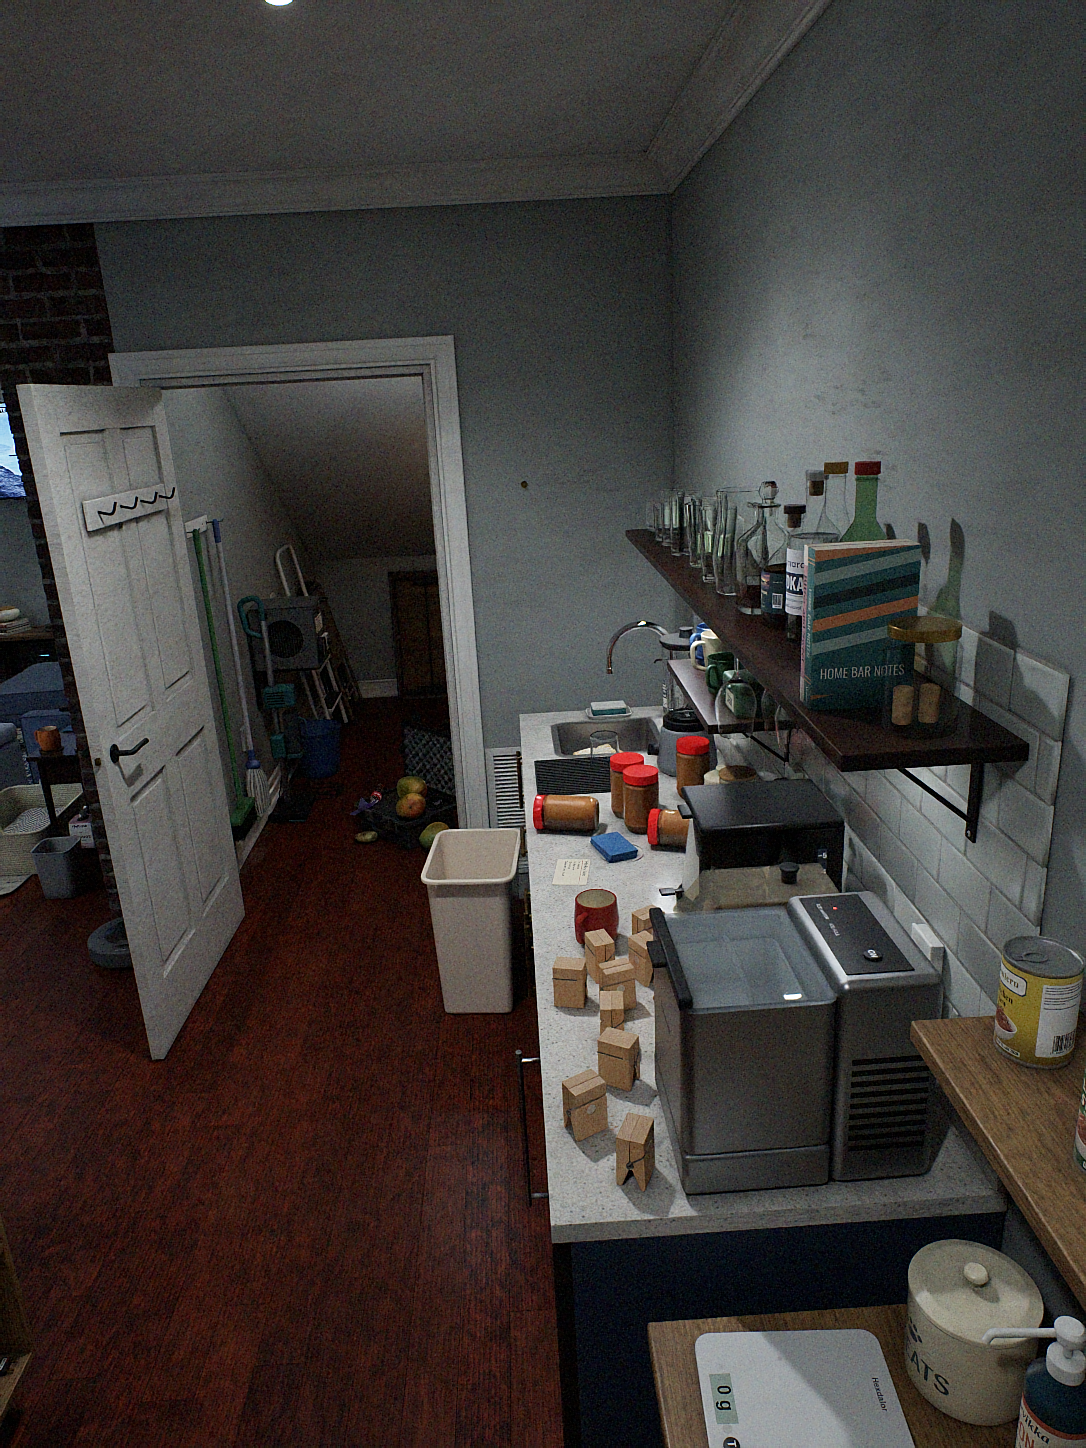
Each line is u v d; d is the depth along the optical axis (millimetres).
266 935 3860
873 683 1313
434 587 6721
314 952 3721
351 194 3204
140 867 3030
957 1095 990
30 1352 2022
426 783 4847
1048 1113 953
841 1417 1115
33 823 4793
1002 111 1159
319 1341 2168
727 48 2148
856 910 1393
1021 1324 1090
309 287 3317
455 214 3266
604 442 3505
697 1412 1148
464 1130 2772
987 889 1297
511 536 3593
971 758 1166
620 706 3284
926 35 1344
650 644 3735
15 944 3894
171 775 3312
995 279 1199
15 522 7290
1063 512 1083
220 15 1889
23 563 7382
